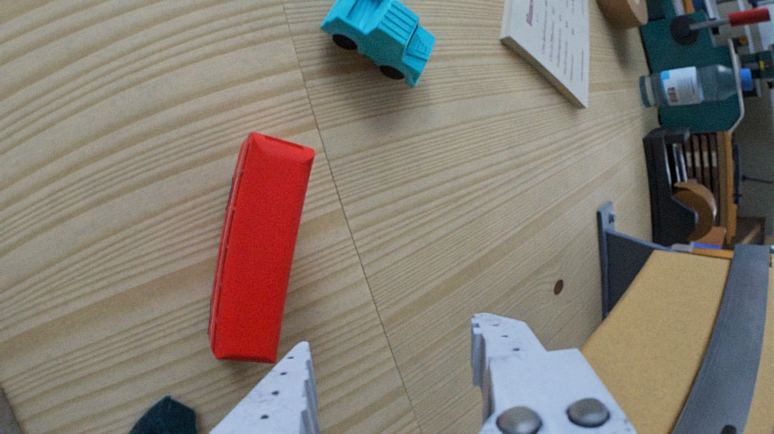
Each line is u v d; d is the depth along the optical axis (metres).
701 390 0.129
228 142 0.176
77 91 0.127
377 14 0.185
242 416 0.057
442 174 0.253
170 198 0.162
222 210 0.177
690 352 0.169
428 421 0.265
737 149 1.464
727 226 1.504
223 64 0.169
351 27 0.180
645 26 0.478
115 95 0.139
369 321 0.229
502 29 0.279
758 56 1.069
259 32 0.178
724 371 0.130
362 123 0.217
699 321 0.189
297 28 0.189
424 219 0.247
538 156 0.314
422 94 0.240
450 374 0.273
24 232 0.116
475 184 0.271
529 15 0.285
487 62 0.273
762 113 1.379
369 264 0.227
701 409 0.119
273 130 0.189
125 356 0.149
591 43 0.379
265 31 0.179
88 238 0.138
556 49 0.309
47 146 0.120
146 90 0.148
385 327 0.236
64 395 0.125
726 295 0.183
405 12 0.186
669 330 0.199
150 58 0.147
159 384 0.159
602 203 0.396
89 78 0.129
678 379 0.156
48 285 0.124
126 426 0.146
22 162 0.112
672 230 0.487
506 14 0.278
